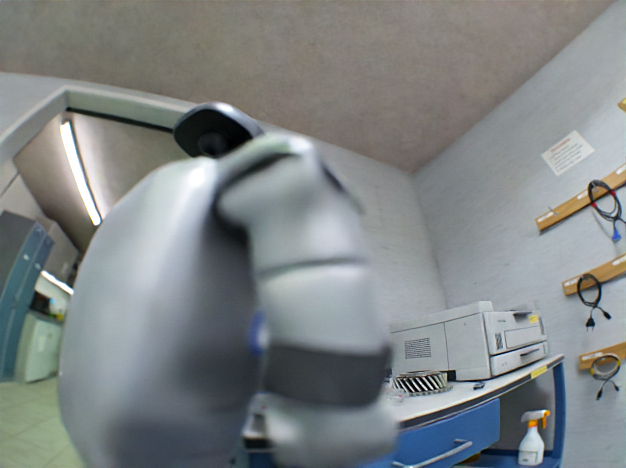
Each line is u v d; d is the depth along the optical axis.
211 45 0.894
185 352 0.120
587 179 0.645
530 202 0.876
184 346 0.121
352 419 0.091
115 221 0.164
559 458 0.248
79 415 0.076
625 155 0.493
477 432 0.250
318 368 0.103
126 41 0.791
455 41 0.826
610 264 0.499
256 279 0.145
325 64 1.009
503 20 0.665
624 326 0.387
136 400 0.085
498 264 0.946
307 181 0.137
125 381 0.088
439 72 0.991
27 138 0.724
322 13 0.776
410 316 0.992
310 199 0.136
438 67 0.967
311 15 0.786
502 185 1.028
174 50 0.890
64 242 2.428
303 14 0.781
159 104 1.059
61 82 0.858
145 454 0.077
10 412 0.519
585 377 0.422
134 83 1.020
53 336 1.825
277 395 0.101
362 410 0.094
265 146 0.154
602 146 0.584
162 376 0.103
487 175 1.121
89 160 1.498
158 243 0.135
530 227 0.853
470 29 0.753
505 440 0.512
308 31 0.857
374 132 1.367
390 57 0.953
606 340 0.424
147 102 1.033
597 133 0.601
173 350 0.115
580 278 0.566
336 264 0.129
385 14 0.760
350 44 0.909
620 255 0.482
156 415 0.088
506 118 1.051
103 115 1.110
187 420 0.100
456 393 0.345
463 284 1.078
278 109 1.246
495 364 0.420
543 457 0.298
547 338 0.627
